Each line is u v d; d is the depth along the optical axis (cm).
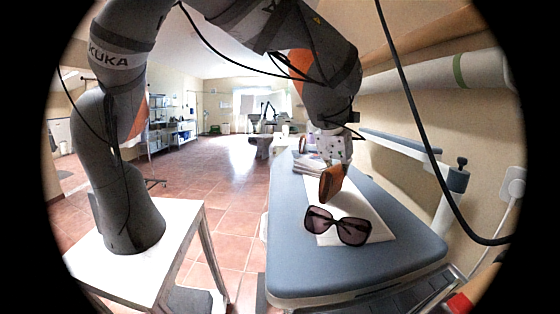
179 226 46.3
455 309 5.3
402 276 21.6
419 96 52.3
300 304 21.0
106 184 26.9
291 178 62.6
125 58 18.1
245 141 629.8
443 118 41.3
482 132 26.1
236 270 111.4
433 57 40.5
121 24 13.6
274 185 56.3
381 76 61.7
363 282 20.8
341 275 22.4
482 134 26.1
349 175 66.5
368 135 75.3
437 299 11.1
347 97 35.6
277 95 632.2
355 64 27.8
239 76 746.3
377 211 40.4
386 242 28.7
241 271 111.1
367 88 75.8
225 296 76.1
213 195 226.4
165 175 279.6
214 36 288.4
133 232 32.1
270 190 53.3
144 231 34.2
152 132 367.9
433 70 33.4
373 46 80.1
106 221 27.3
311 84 32.5
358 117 46.1
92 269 19.6
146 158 375.6
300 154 96.5
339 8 117.6
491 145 23.3
